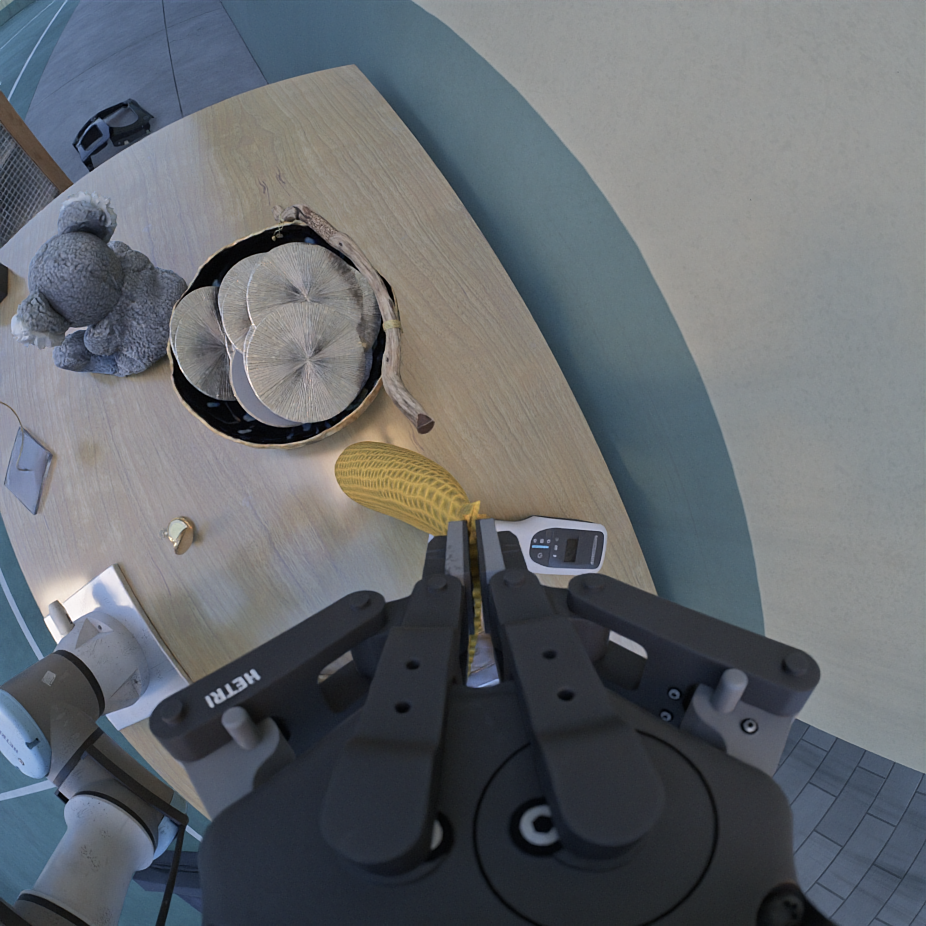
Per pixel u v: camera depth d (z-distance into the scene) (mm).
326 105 363
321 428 313
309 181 364
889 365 137
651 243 281
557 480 452
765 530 317
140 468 312
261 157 341
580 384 512
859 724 212
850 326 155
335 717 66
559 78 221
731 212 194
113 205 275
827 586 252
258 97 329
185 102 811
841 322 161
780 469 273
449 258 417
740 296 233
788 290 190
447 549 104
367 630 73
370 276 267
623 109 203
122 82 631
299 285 253
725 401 304
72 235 144
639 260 306
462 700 52
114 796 123
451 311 417
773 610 339
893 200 76
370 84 381
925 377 111
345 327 281
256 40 719
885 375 143
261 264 231
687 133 176
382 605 78
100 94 591
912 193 60
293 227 264
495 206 439
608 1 119
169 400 323
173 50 701
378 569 390
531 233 416
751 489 317
